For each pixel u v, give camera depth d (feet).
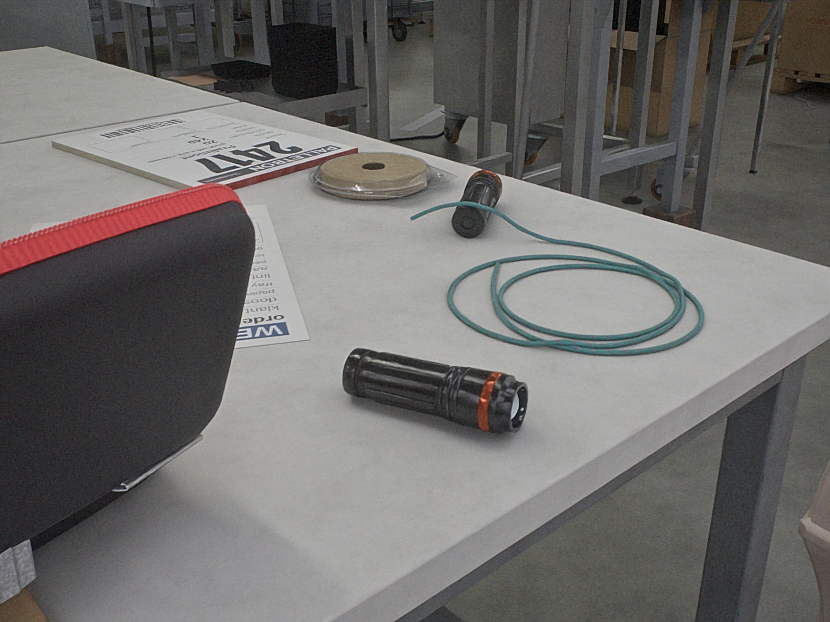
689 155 11.256
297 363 1.908
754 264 2.383
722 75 8.621
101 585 1.304
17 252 0.975
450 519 1.434
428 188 2.902
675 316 2.075
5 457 1.044
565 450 1.606
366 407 1.744
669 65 14.268
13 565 1.155
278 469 1.561
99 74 4.898
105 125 3.871
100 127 3.810
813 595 5.223
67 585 1.305
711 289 2.238
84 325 1.045
